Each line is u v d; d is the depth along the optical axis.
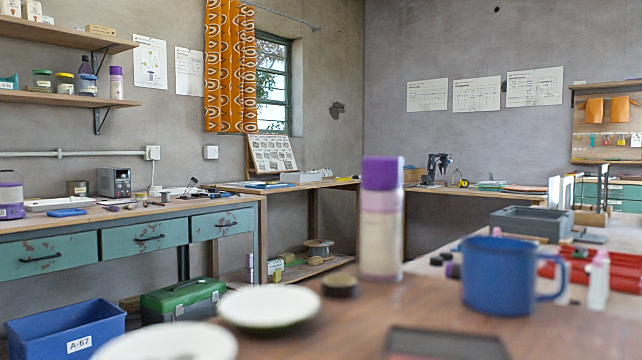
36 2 1.838
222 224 2.027
